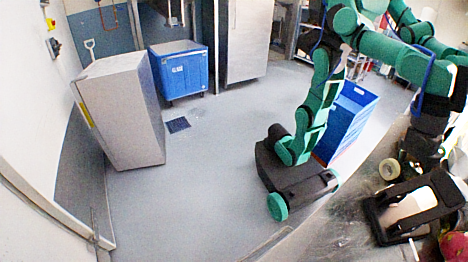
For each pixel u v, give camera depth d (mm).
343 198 331
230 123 1927
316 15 640
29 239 351
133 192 1240
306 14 3282
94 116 987
